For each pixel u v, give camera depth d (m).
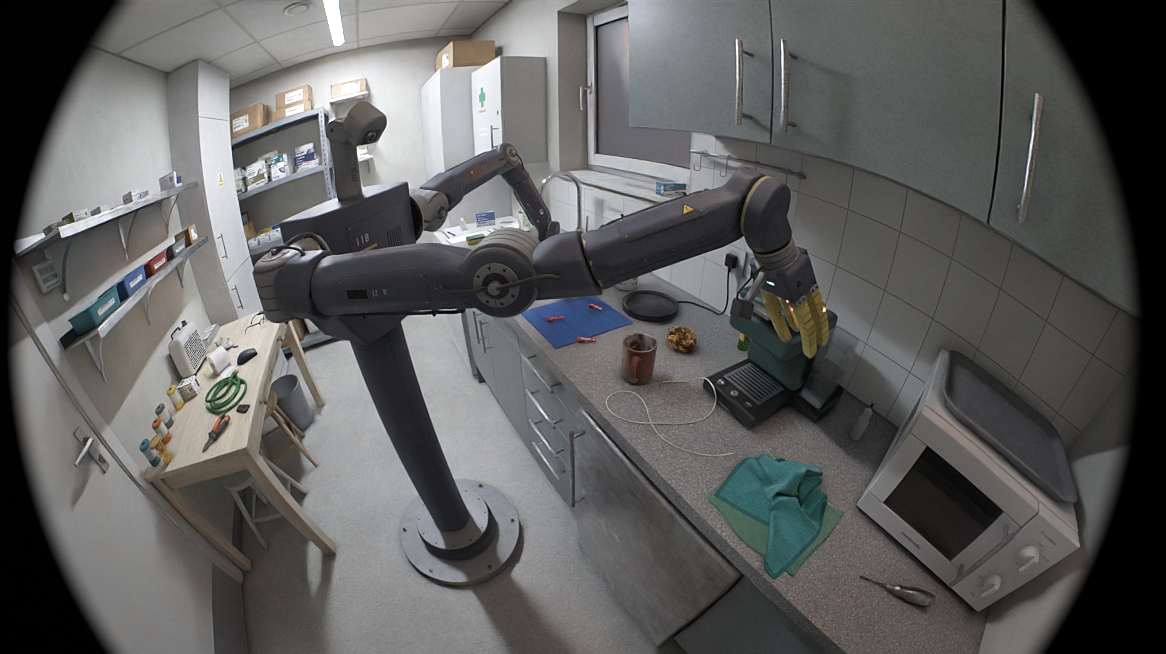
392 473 1.637
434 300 0.467
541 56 1.585
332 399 2.082
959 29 0.120
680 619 0.711
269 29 0.883
